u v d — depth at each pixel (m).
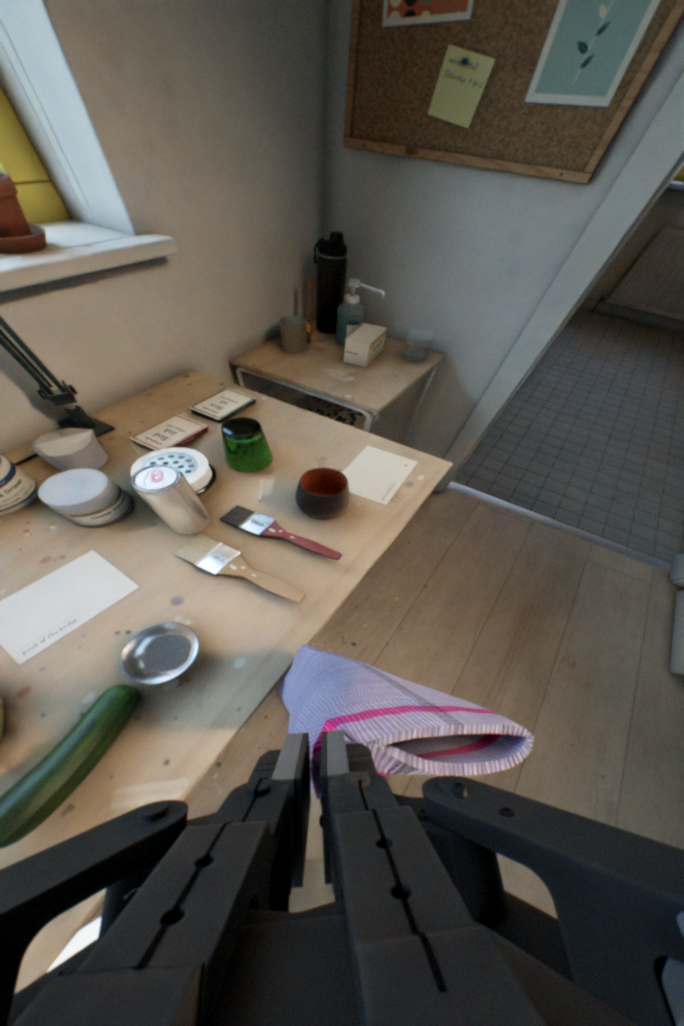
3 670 0.382
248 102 0.578
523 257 0.746
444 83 0.594
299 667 0.323
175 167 0.552
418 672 1.067
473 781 0.071
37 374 0.526
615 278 2.944
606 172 0.599
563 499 1.598
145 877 0.057
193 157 0.563
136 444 0.627
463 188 0.700
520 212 0.691
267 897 0.051
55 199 0.567
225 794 0.852
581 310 3.199
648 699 1.067
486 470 1.687
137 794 0.325
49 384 0.534
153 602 0.444
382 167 0.732
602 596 1.287
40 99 0.454
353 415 1.121
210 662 0.403
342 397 0.805
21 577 0.452
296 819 0.075
